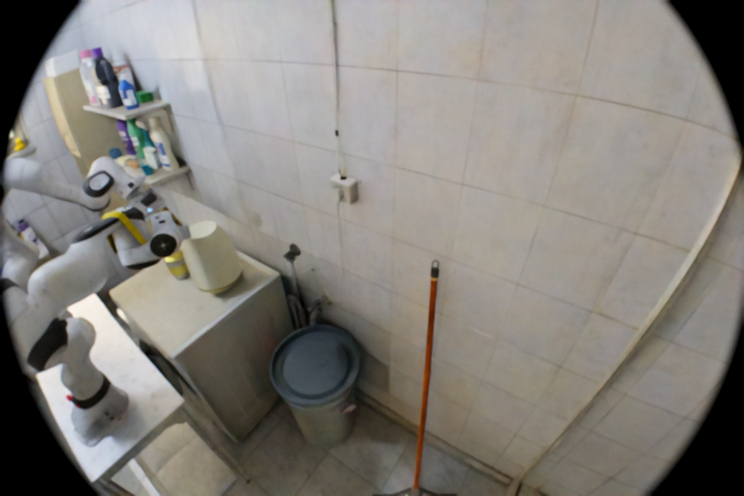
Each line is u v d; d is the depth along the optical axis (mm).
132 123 1617
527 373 1035
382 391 1687
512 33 594
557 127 637
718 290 587
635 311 728
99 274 678
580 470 1135
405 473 1547
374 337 1450
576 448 1084
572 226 721
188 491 1443
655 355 746
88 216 2090
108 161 1125
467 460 1561
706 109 466
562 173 677
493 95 676
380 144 904
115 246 877
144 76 1446
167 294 1399
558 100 611
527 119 663
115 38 1437
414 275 1098
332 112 939
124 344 1181
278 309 1588
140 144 1677
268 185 1307
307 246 1377
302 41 868
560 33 549
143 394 1019
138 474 1368
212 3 972
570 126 622
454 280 1009
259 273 1509
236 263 1372
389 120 849
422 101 773
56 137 1764
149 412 970
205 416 1773
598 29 511
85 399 848
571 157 650
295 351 1477
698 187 535
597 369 870
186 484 1470
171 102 1416
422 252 1023
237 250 1796
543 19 552
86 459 813
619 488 1062
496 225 831
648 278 674
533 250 807
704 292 609
